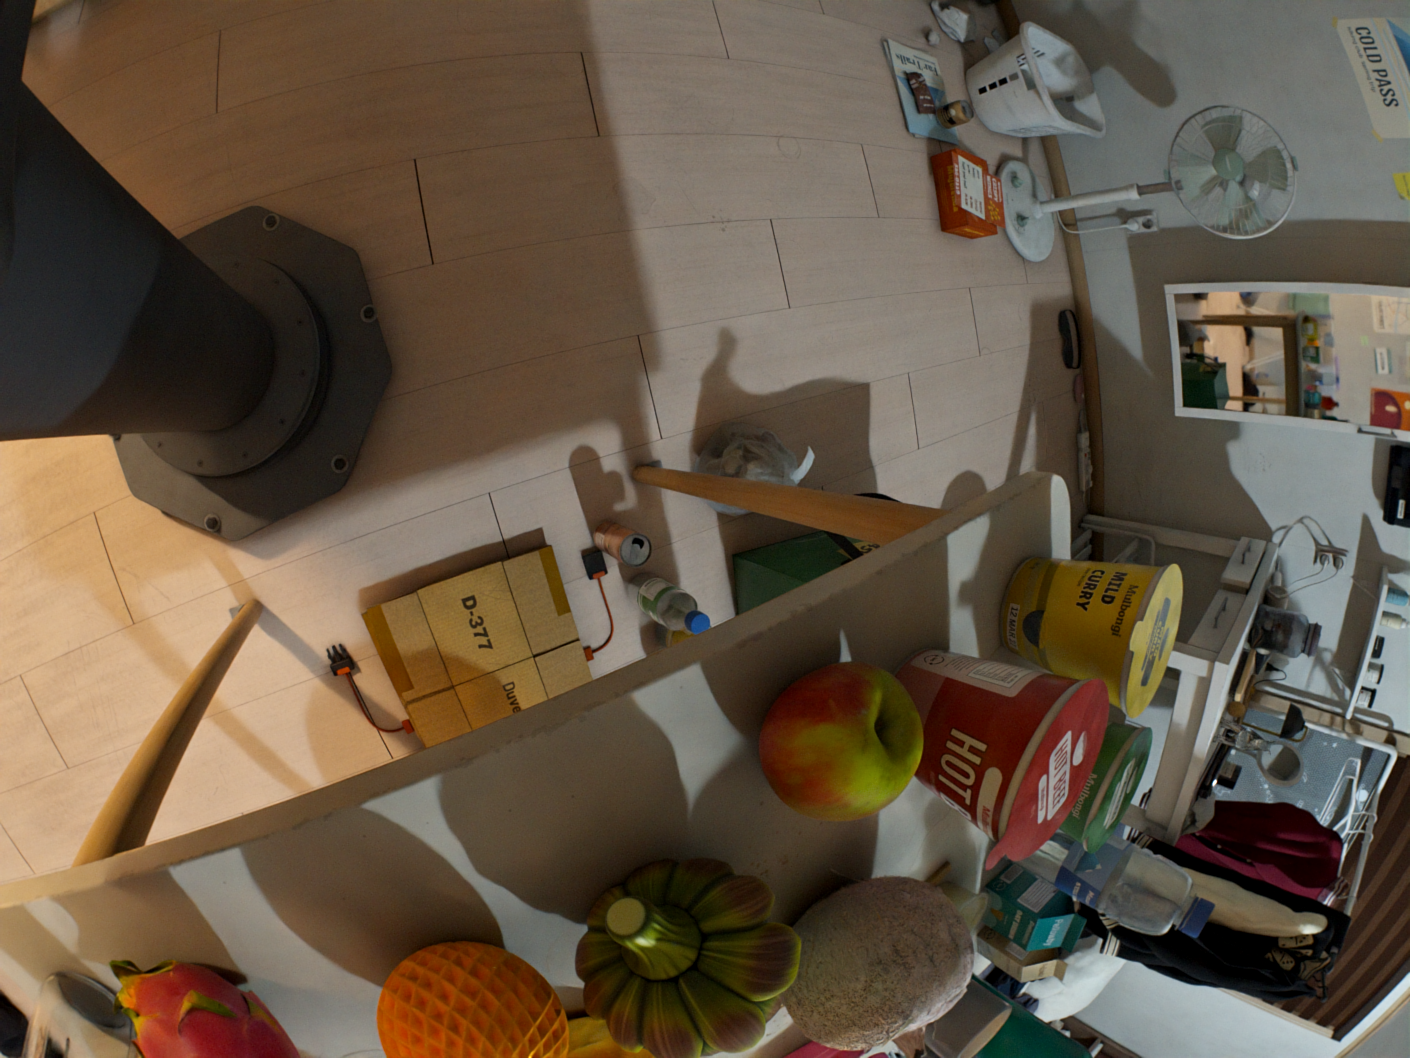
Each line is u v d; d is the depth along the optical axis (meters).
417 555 0.831
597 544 0.949
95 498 0.545
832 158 1.095
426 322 0.783
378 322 0.710
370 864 0.184
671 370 0.996
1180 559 1.597
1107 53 1.146
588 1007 0.186
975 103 1.295
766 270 1.058
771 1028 0.333
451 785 0.199
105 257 0.159
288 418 0.594
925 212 1.253
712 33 0.911
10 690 0.450
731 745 0.263
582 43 0.800
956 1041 0.344
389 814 0.187
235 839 0.157
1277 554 1.258
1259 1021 1.173
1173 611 0.298
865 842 0.332
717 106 0.948
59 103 0.338
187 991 0.113
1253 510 1.311
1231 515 1.388
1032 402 1.578
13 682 0.455
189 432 0.527
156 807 0.264
